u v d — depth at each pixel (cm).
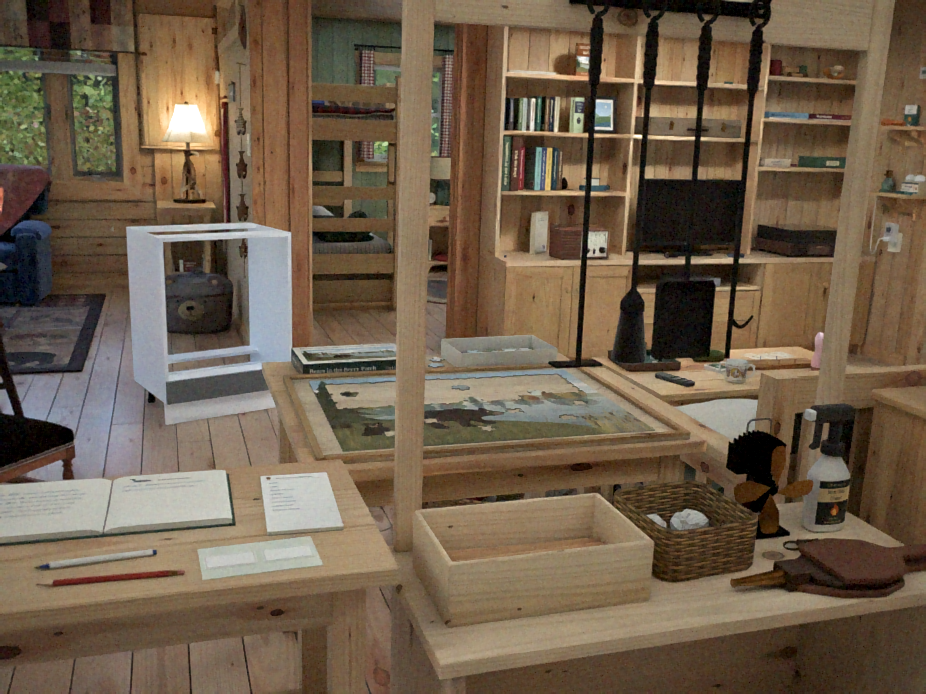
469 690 168.8
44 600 108.7
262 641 240.3
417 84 139.9
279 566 118.7
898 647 164.1
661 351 159.8
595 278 513.9
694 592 147.1
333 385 213.0
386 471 166.3
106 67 686.0
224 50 623.2
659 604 143.0
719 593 147.1
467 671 126.7
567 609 139.7
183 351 532.9
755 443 167.2
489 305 522.7
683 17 150.4
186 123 676.6
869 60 163.0
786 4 155.5
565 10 144.2
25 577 113.9
